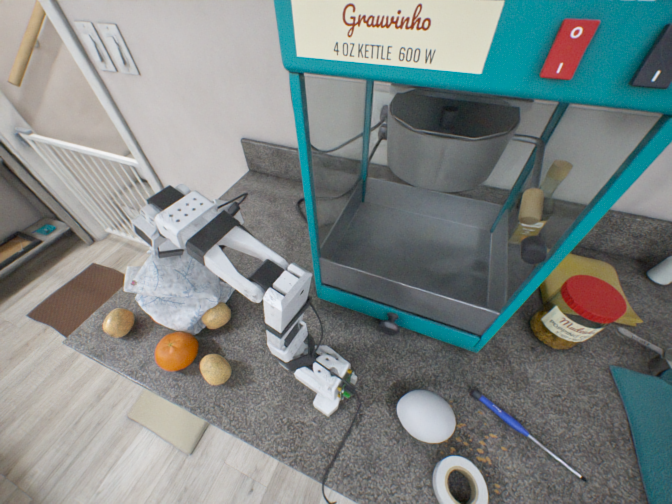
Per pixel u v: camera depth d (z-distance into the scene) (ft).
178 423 3.931
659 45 0.522
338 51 0.749
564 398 1.423
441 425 1.192
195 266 1.568
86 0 2.294
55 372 4.506
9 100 4.620
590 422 1.351
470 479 1.189
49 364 4.595
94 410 4.127
